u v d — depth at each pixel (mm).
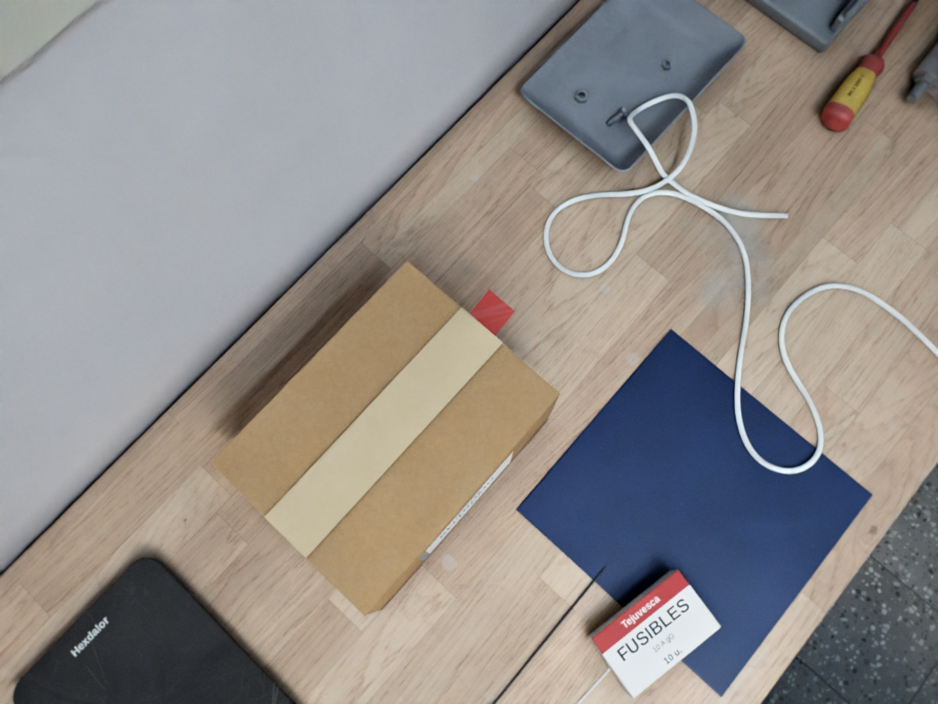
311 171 734
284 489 679
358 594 655
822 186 884
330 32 614
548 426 813
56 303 574
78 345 630
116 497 795
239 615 765
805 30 918
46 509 770
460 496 677
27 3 378
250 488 679
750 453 801
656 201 880
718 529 784
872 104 912
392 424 691
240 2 517
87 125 485
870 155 895
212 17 506
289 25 571
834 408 817
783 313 845
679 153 896
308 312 847
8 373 585
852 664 1573
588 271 858
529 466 802
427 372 703
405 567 661
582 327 841
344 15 614
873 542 781
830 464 801
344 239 869
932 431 811
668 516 787
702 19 919
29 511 746
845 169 890
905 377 826
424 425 691
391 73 729
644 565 775
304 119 667
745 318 838
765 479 797
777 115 909
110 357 678
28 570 777
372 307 722
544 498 792
